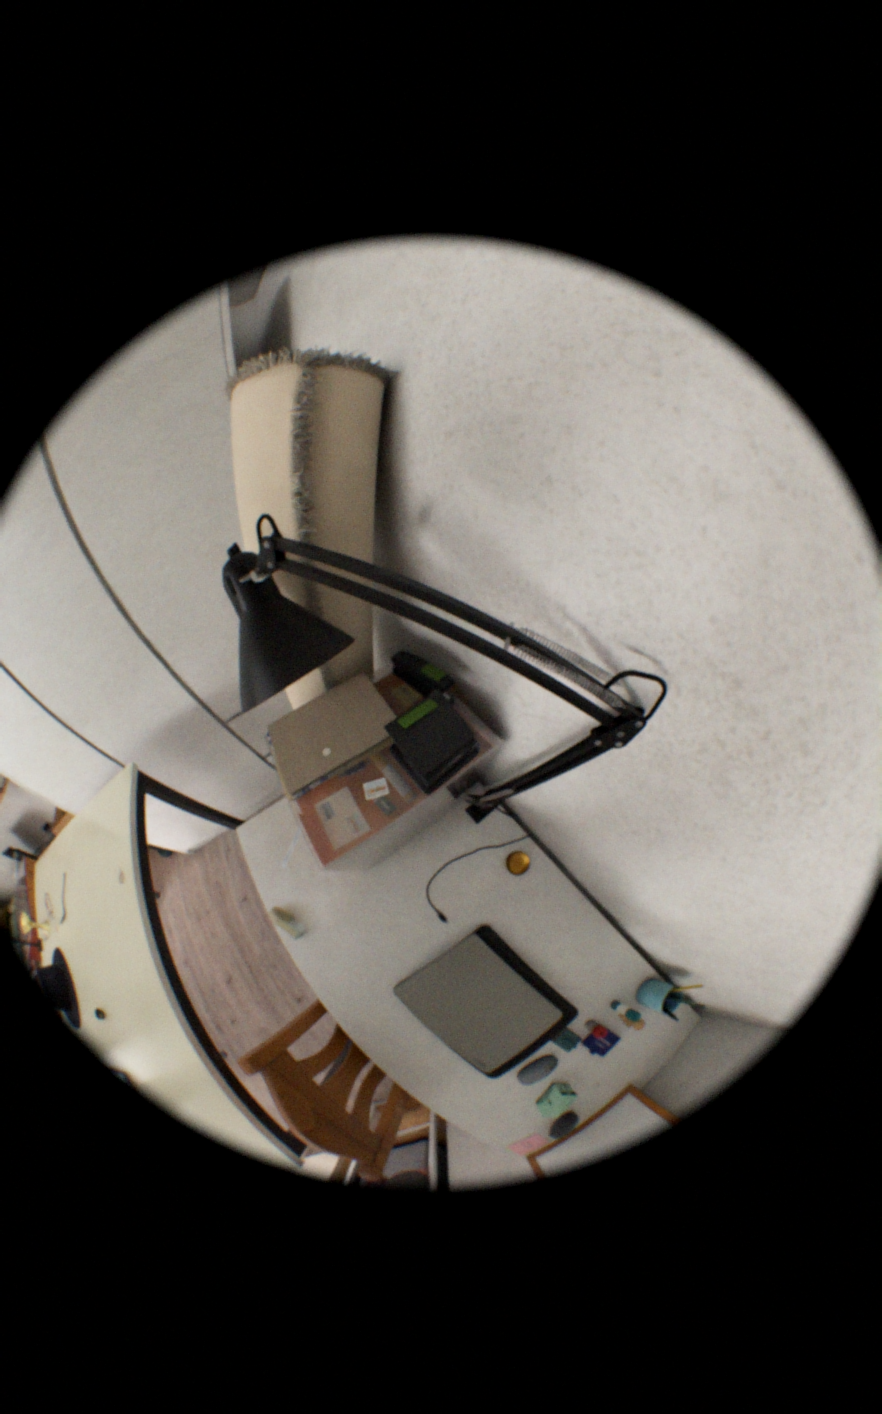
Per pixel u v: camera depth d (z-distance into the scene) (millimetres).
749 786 107
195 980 536
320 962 359
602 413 73
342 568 176
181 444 174
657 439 61
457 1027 252
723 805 136
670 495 82
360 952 383
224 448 252
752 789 104
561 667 169
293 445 146
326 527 257
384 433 231
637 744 218
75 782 320
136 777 439
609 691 181
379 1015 289
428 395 147
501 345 62
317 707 413
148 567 310
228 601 533
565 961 345
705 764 149
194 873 954
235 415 106
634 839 270
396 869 500
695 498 69
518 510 192
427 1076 181
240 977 642
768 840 85
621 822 283
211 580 461
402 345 95
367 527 309
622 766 248
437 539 309
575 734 297
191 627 494
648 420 54
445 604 175
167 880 878
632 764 234
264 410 106
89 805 329
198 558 398
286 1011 576
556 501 157
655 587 134
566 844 445
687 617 122
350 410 150
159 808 700
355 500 255
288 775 339
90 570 183
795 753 62
